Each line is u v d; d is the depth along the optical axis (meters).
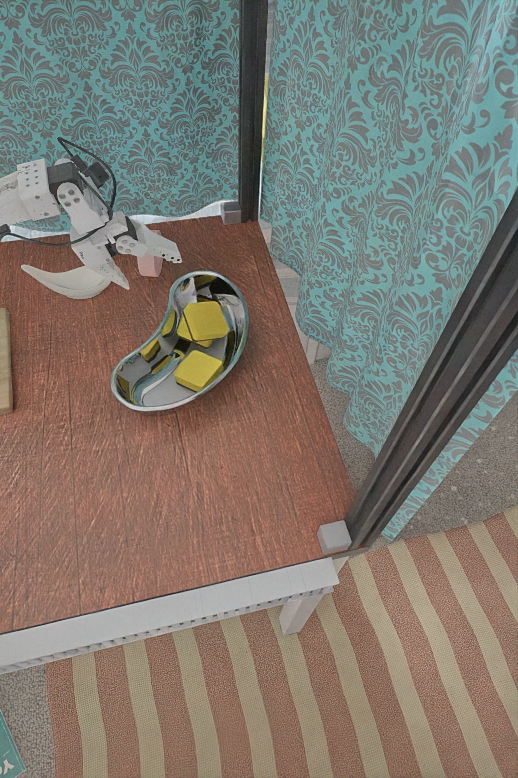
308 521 0.618
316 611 1.219
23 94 0.688
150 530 0.605
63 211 0.839
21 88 0.682
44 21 0.634
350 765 1.063
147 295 0.801
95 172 0.605
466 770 1.067
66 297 0.793
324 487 0.642
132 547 0.594
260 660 1.161
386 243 0.499
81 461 0.648
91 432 0.671
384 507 0.490
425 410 0.353
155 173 0.831
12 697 1.110
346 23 0.476
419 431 0.367
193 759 1.059
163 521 0.611
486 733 1.103
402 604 1.236
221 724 1.093
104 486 0.632
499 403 0.356
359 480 1.411
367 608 1.228
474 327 0.280
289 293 1.211
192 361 0.710
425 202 0.418
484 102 0.315
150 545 0.596
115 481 0.636
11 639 0.541
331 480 0.647
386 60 0.436
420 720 1.111
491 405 0.363
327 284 0.669
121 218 0.587
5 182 0.529
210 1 0.666
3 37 0.633
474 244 0.373
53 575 0.574
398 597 1.244
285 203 0.759
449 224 0.383
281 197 0.757
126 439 0.667
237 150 0.848
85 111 0.735
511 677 1.162
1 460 0.645
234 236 0.881
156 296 0.801
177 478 0.641
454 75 0.358
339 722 1.103
